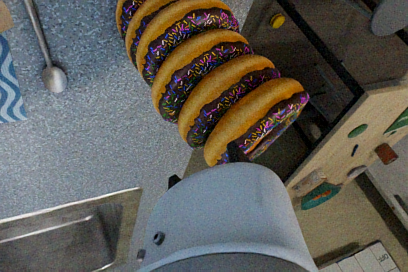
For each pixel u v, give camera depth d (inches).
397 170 93.40
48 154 19.65
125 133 20.97
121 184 26.12
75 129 18.82
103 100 17.83
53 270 40.00
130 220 32.45
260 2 65.31
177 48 10.70
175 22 10.69
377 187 89.77
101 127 19.57
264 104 9.62
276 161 95.29
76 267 40.85
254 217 4.85
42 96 15.98
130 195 28.08
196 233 4.88
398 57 107.10
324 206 90.20
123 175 25.11
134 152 23.14
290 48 80.97
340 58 93.71
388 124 62.44
